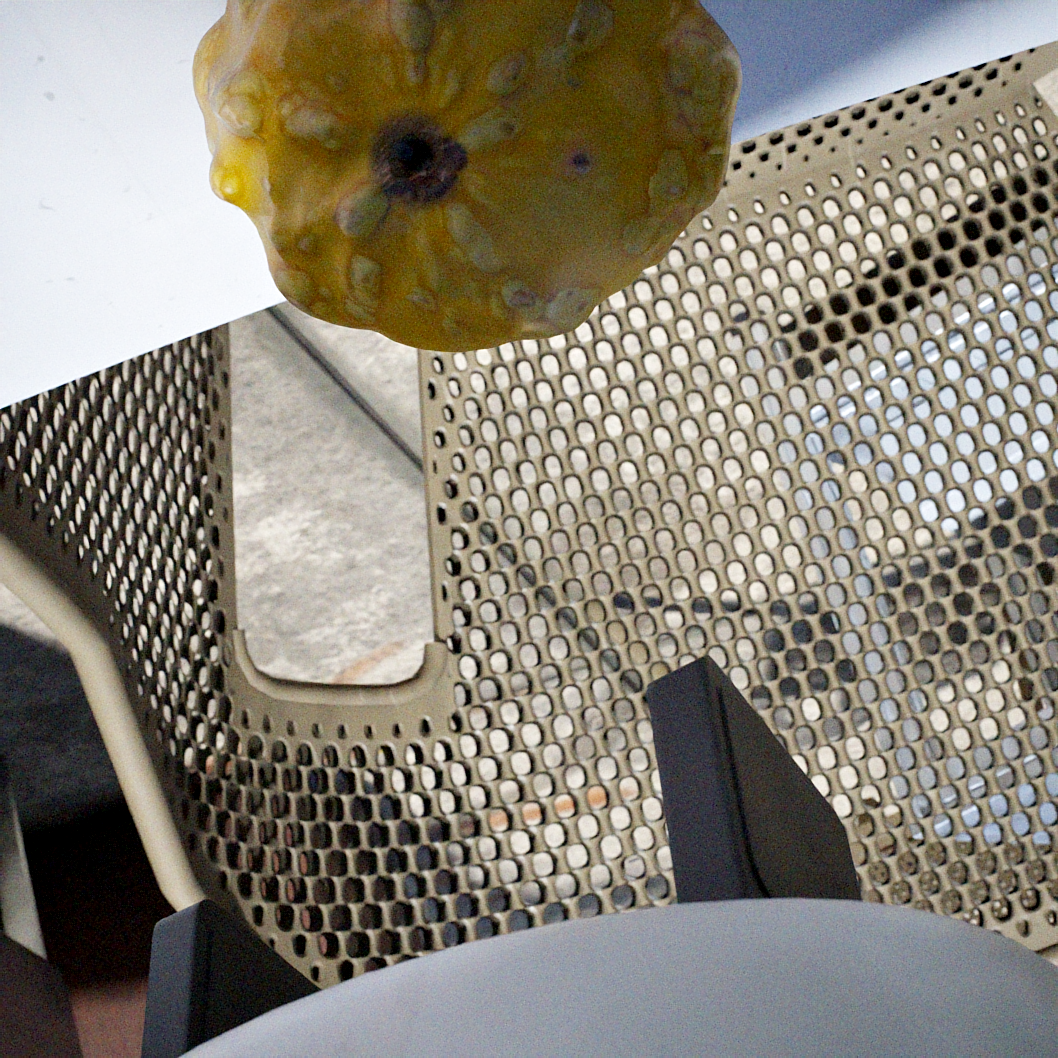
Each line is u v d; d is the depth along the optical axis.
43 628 2.095
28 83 0.256
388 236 0.200
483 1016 0.084
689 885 0.102
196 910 0.125
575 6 0.190
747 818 0.105
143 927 2.581
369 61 0.195
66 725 2.358
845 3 0.291
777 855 0.107
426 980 0.089
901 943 0.086
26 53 0.250
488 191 0.194
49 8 0.244
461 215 0.196
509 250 0.198
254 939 0.130
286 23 0.199
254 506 1.980
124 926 2.585
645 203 0.201
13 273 0.294
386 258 0.202
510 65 0.191
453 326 0.208
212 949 0.124
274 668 2.378
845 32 0.298
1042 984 0.088
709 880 0.101
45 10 0.244
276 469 1.923
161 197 0.288
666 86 0.199
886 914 0.089
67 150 0.271
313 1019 0.090
